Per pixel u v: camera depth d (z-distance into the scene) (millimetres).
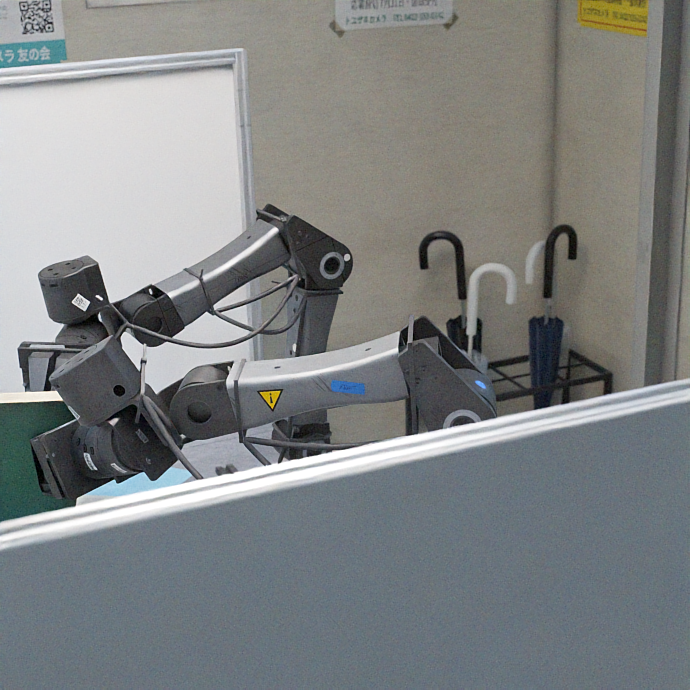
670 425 691
